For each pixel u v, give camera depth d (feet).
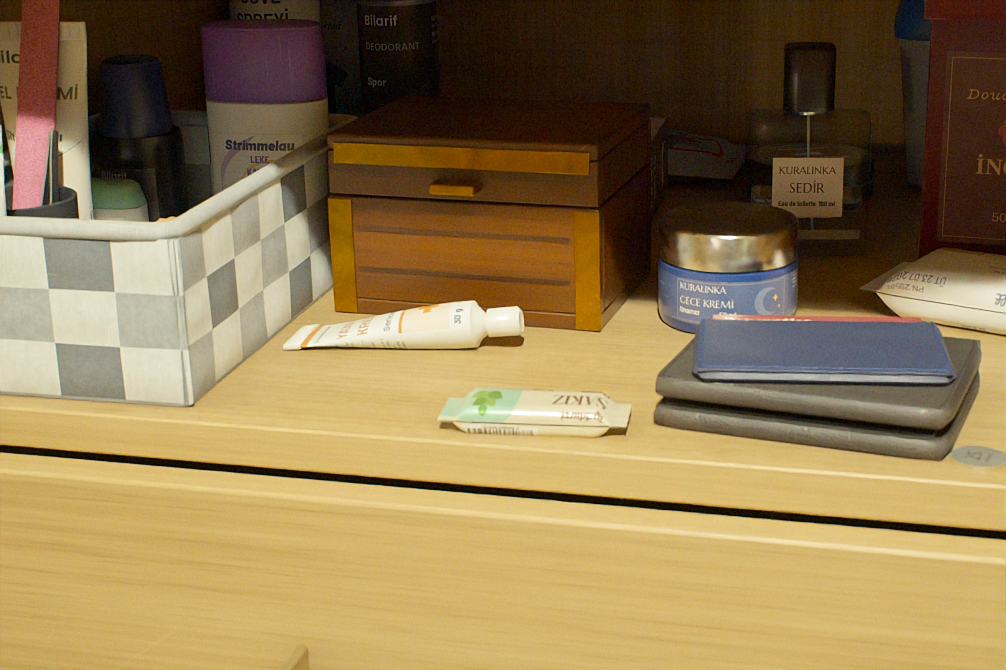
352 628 2.184
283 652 2.225
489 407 2.142
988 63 2.672
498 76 3.833
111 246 2.223
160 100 2.858
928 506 1.986
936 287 2.483
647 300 2.677
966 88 2.696
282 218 2.559
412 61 3.369
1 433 2.312
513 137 2.499
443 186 2.493
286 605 2.200
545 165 2.470
